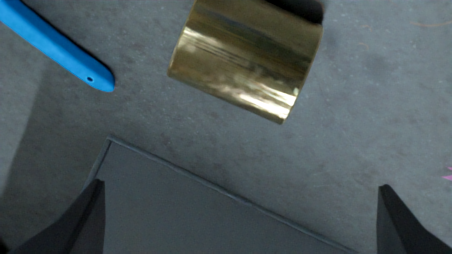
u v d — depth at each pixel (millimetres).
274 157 517
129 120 528
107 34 486
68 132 549
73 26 489
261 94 421
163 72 494
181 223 527
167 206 529
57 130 551
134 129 532
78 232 242
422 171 493
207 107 504
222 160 530
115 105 522
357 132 487
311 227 549
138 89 508
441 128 469
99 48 495
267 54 416
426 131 473
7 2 479
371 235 540
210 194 541
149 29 476
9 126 560
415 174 496
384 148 489
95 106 527
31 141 564
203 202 537
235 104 432
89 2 474
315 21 444
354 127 485
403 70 450
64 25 490
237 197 546
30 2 485
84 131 545
